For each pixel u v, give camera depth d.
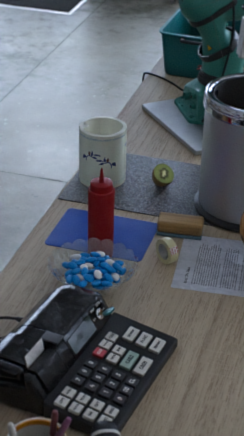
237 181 2.044
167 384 1.657
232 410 1.604
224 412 1.599
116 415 1.547
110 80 5.262
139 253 2.014
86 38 5.825
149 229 2.099
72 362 1.630
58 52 5.607
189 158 2.406
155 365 1.662
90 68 5.406
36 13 6.201
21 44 5.704
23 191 4.151
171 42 2.811
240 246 2.052
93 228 1.948
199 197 2.170
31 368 1.563
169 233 2.072
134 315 1.827
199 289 1.908
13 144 4.544
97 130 2.281
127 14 6.237
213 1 2.364
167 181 2.245
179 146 2.463
